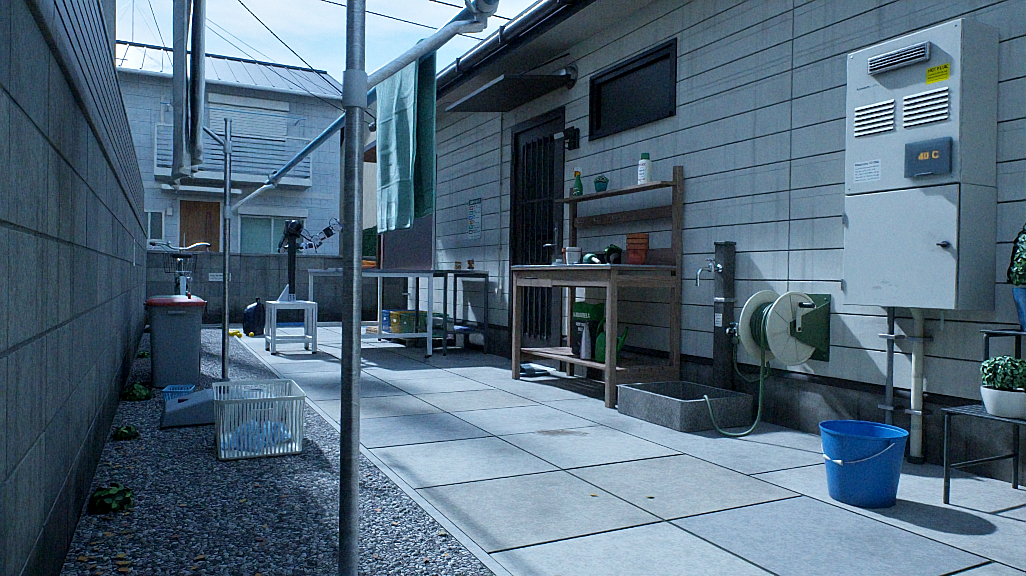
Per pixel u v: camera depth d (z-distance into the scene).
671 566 1.754
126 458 2.700
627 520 2.084
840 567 1.764
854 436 2.217
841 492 2.276
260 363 5.641
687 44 4.132
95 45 2.702
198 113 1.598
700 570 1.733
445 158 7.678
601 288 4.916
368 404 3.899
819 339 3.204
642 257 4.176
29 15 1.217
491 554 1.812
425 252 6.487
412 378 4.922
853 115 2.857
